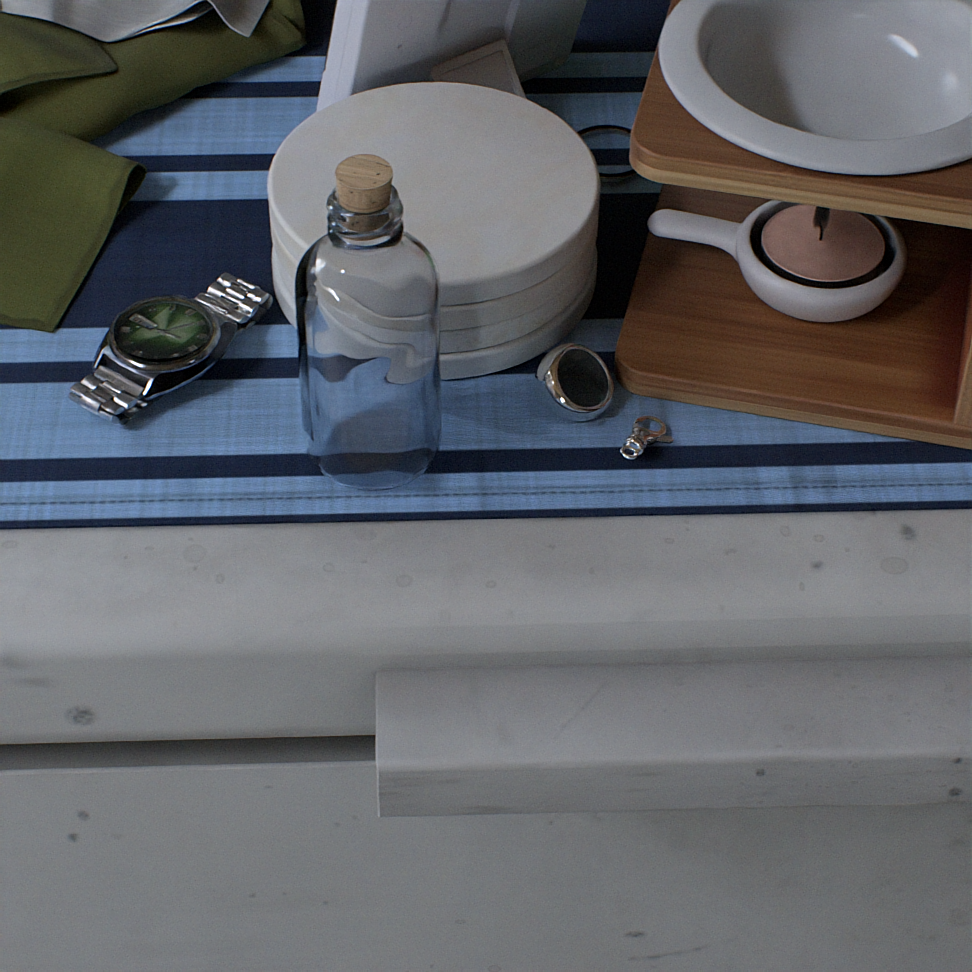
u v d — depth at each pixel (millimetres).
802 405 643
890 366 652
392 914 703
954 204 581
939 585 607
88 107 734
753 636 608
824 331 662
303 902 696
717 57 640
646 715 599
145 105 745
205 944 711
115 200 708
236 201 720
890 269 658
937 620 608
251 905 696
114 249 701
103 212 707
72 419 645
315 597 601
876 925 719
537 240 646
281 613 600
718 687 606
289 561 608
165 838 669
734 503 624
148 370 642
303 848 675
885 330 663
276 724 625
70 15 762
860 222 675
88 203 708
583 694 604
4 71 731
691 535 617
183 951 713
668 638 607
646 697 603
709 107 599
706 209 704
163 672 607
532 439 642
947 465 636
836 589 606
